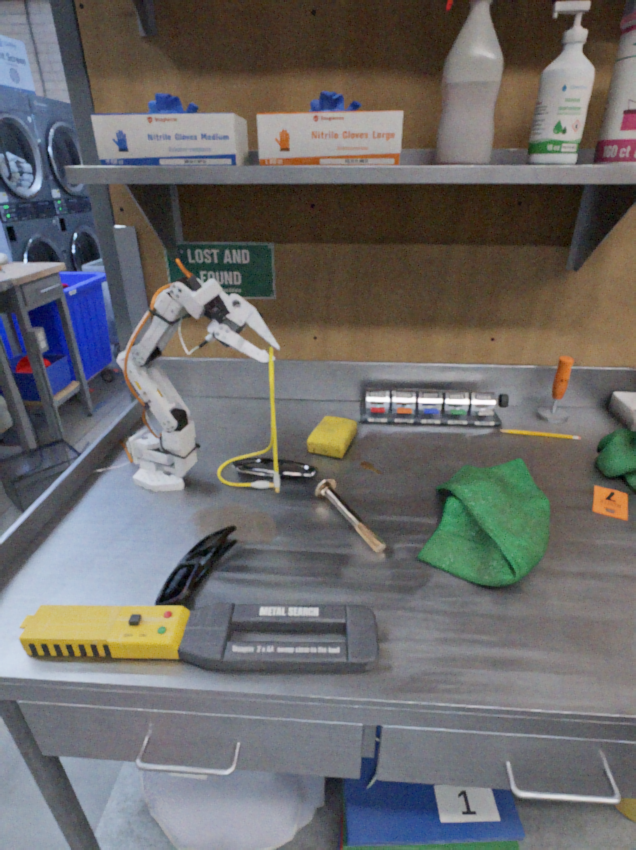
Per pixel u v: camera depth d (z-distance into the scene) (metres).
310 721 0.533
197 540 0.724
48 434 2.802
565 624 0.589
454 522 0.740
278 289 1.065
